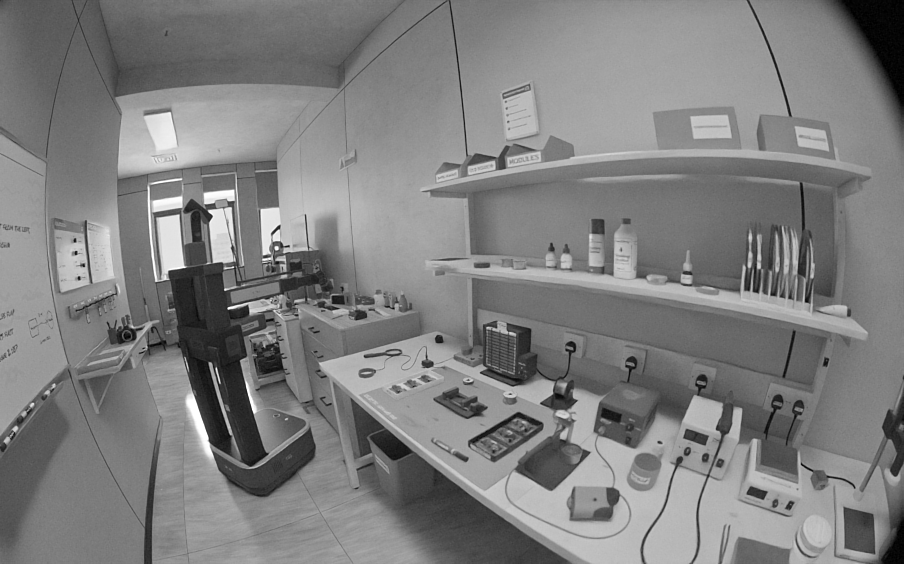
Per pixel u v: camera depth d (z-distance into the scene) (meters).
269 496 1.524
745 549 0.258
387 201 2.021
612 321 0.992
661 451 0.601
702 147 0.467
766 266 0.519
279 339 2.569
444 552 1.177
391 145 1.863
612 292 0.740
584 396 0.986
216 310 1.288
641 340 0.909
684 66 0.539
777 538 0.234
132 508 1.011
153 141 2.761
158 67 1.431
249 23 1.373
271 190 5.254
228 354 1.322
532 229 1.201
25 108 0.353
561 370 1.206
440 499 1.515
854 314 0.262
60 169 0.759
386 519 1.395
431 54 1.390
